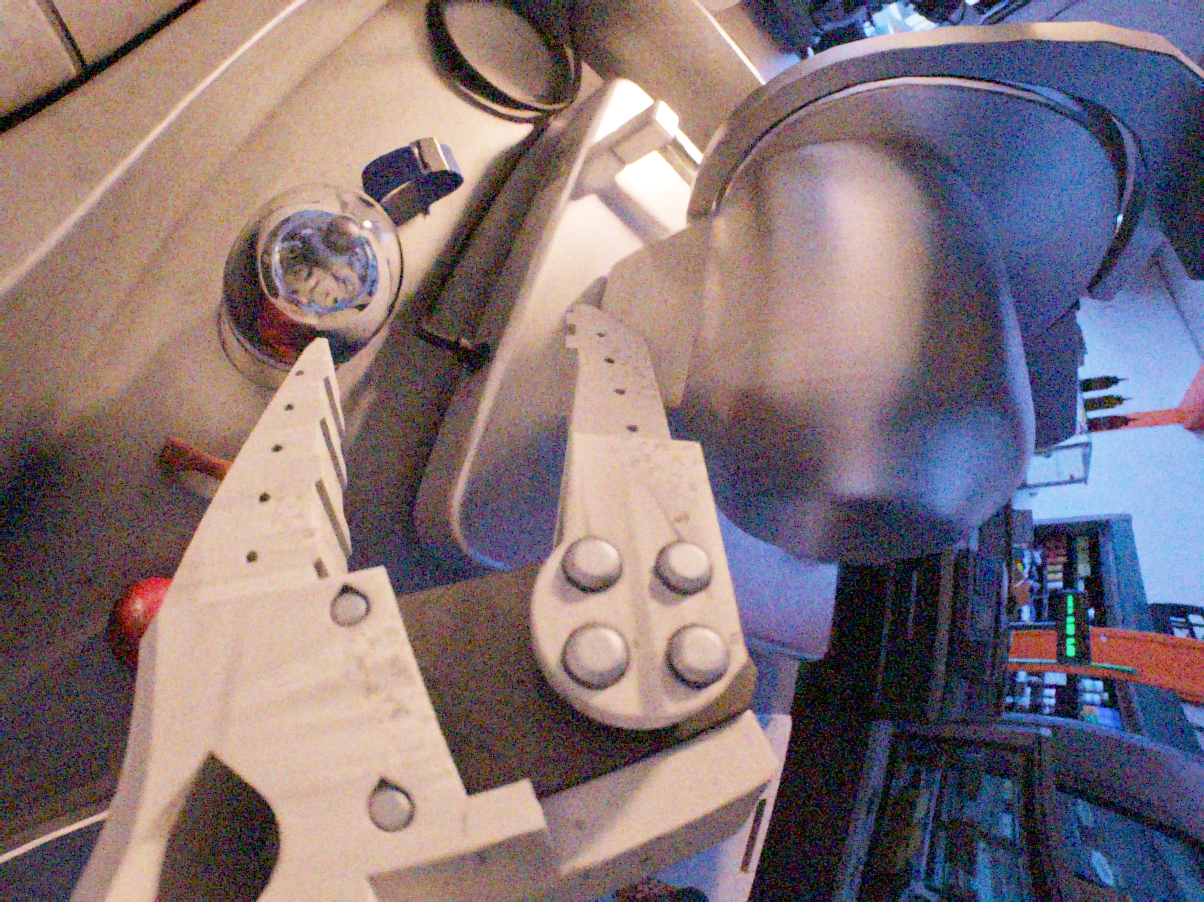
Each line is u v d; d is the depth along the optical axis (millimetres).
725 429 192
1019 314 267
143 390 195
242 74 162
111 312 173
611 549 53
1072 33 139
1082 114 163
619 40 453
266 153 242
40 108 117
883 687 1322
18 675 150
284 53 190
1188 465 3778
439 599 55
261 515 61
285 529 60
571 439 65
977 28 148
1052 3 3437
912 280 159
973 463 154
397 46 305
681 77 480
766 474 186
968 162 193
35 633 154
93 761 160
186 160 165
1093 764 3469
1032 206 197
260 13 154
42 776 152
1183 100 146
